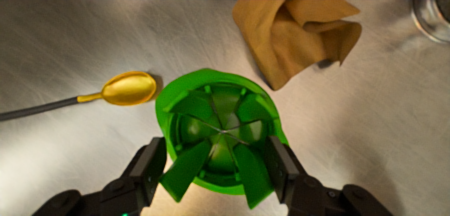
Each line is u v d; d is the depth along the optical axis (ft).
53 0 0.686
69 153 0.694
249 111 0.499
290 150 0.357
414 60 0.647
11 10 0.692
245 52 0.666
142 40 0.678
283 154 0.324
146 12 0.675
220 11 0.667
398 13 0.646
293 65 0.640
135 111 0.683
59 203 0.214
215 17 0.668
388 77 0.651
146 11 0.675
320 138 0.662
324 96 0.659
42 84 0.693
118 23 0.680
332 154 0.662
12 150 0.701
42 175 0.699
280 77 0.618
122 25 0.679
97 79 0.686
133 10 0.677
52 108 0.662
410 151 0.653
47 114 0.694
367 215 0.214
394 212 0.658
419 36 0.645
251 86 0.517
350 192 0.245
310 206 0.223
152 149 0.329
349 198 0.235
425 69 0.647
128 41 0.679
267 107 0.319
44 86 0.693
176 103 0.326
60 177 0.697
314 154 0.664
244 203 0.675
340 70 0.656
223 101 0.613
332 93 0.658
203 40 0.670
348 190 0.248
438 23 0.589
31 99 0.695
